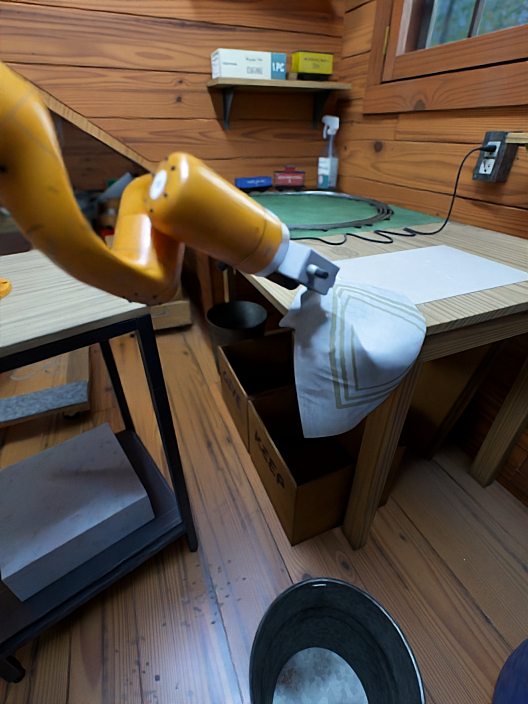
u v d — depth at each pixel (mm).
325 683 706
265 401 1067
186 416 1369
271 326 1933
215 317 1564
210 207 310
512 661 663
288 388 1112
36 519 750
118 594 845
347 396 475
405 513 1025
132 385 1535
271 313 1888
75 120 1162
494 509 1035
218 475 1136
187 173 292
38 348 456
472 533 973
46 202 262
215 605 825
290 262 382
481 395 1104
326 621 713
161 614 810
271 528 985
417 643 765
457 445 1240
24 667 730
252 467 1163
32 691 699
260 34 1236
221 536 965
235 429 1310
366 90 1260
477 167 914
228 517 1013
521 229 890
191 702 686
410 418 1234
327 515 927
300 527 901
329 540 956
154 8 1095
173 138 1294
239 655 747
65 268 306
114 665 733
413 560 912
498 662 738
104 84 1141
